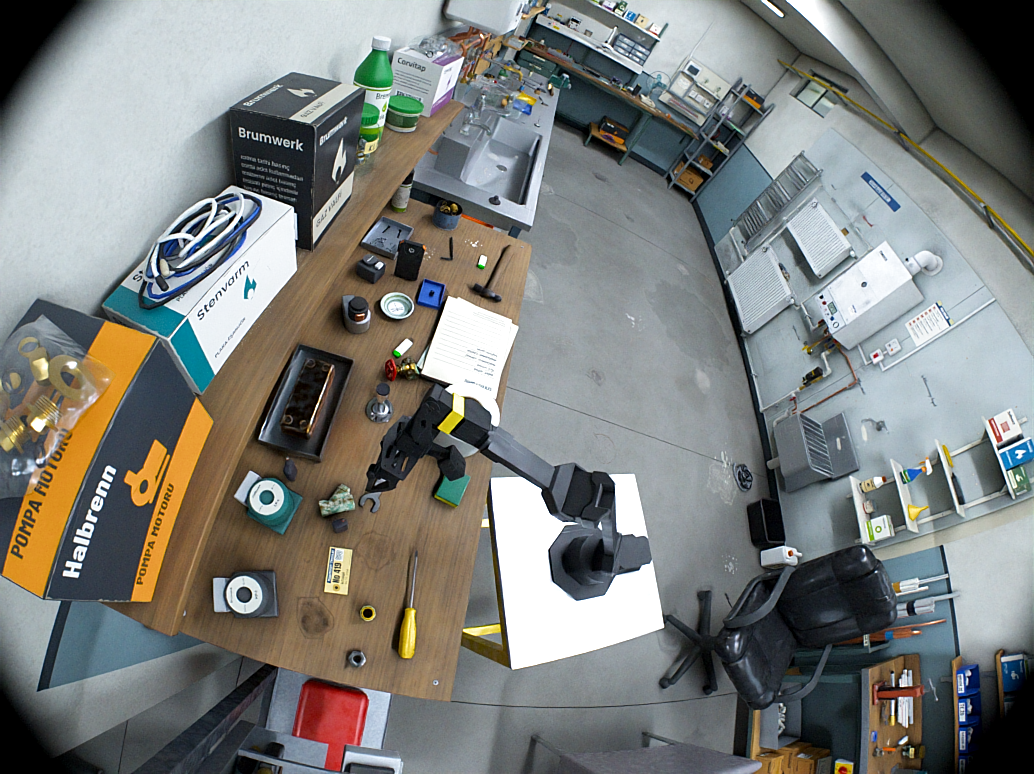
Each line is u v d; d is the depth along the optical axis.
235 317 0.368
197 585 0.578
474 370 1.048
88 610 0.306
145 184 0.277
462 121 1.441
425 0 0.707
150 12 0.162
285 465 0.710
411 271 1.106
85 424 0.171
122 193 0.251
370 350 0.979
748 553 2.316
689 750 1.141
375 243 1.150
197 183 0.364
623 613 0.925
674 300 3.384
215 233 0.329
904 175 1.900
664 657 1.750
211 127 0.336
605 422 2.346
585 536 0.927
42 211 0.166
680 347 3.055
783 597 1.486
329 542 0.732
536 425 2.142
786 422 2.358
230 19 0.255
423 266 1.187
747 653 1.327
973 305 1.380
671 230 4.190
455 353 1.050
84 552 0.158
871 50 1.387
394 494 0.835
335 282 1.033
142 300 0.261
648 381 2.685
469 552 0.837
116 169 0.229
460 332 1.091
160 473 0.255
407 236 1.191
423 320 1.088
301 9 0.352
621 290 3.095
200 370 0.335
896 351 1.889
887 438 1.850
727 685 1.781
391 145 0.696
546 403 2.240
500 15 0.845
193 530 0.295
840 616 1.300
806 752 1.310
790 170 3.190
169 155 0.292
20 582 0.112
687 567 2.076
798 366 2.747
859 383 2.154
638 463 2.297
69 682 0.247
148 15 0.162
